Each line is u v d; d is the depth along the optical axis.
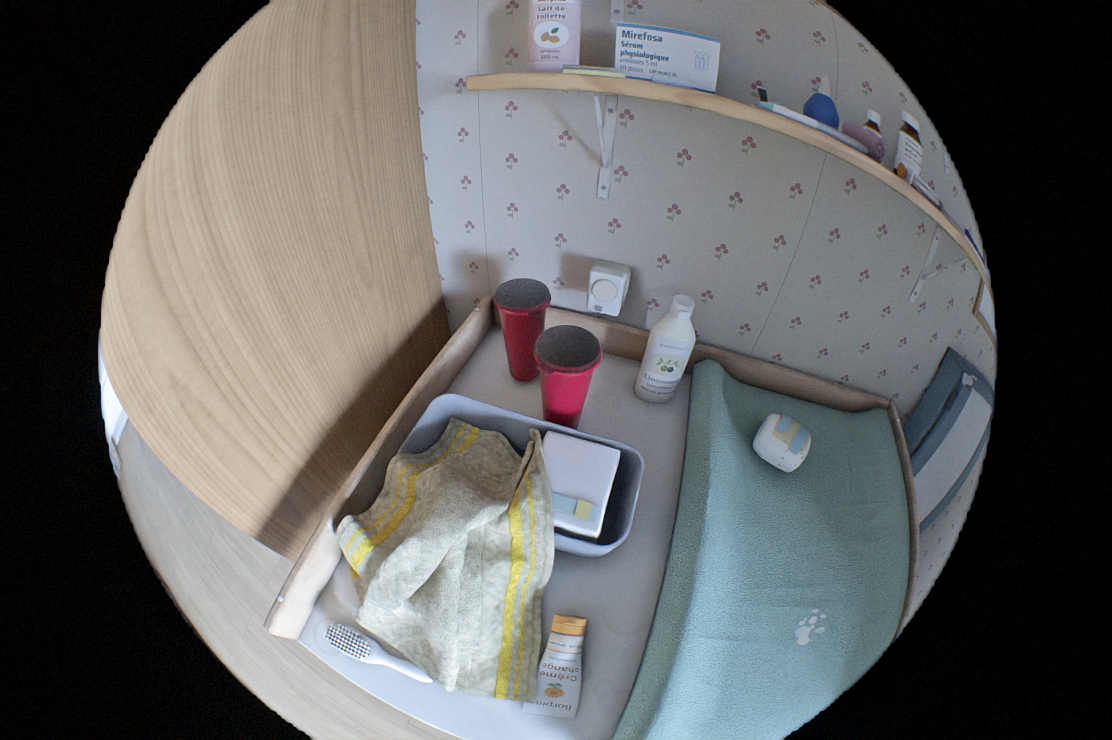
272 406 0.371
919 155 0.187
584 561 0.406
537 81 0.268
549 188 0.531
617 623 0.343
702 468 0.430
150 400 0.179
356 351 0.525
